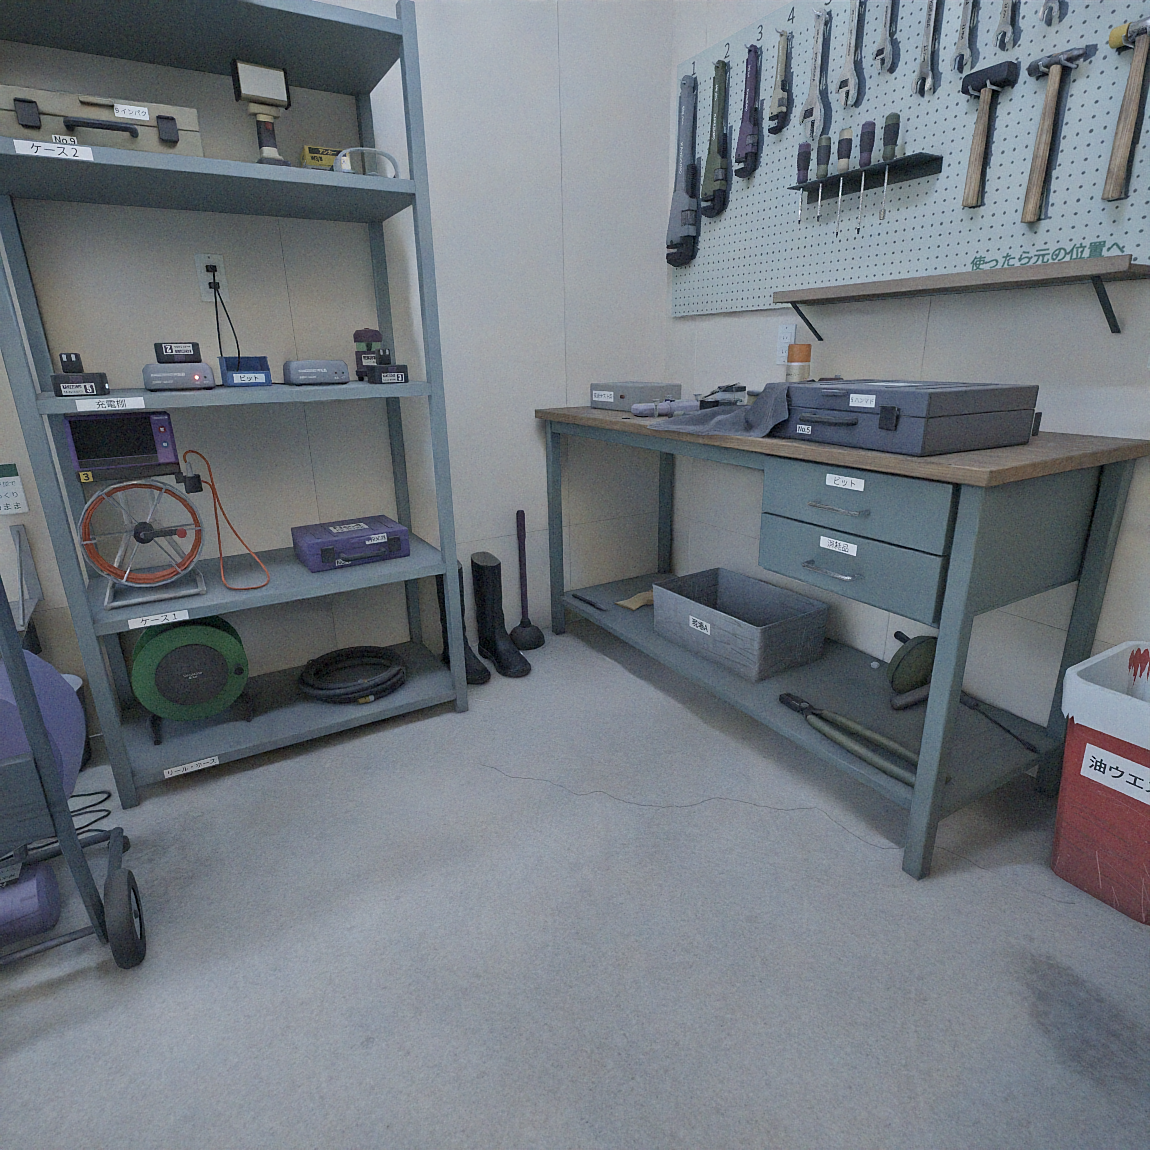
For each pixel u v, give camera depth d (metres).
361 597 2.302
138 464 1.619
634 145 2.386
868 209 1.821
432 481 2.324
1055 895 1.358
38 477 1.418
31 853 1.461
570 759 1.840
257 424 2.007
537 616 2.684
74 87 1.624
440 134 2.059
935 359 1.758
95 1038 1.108
